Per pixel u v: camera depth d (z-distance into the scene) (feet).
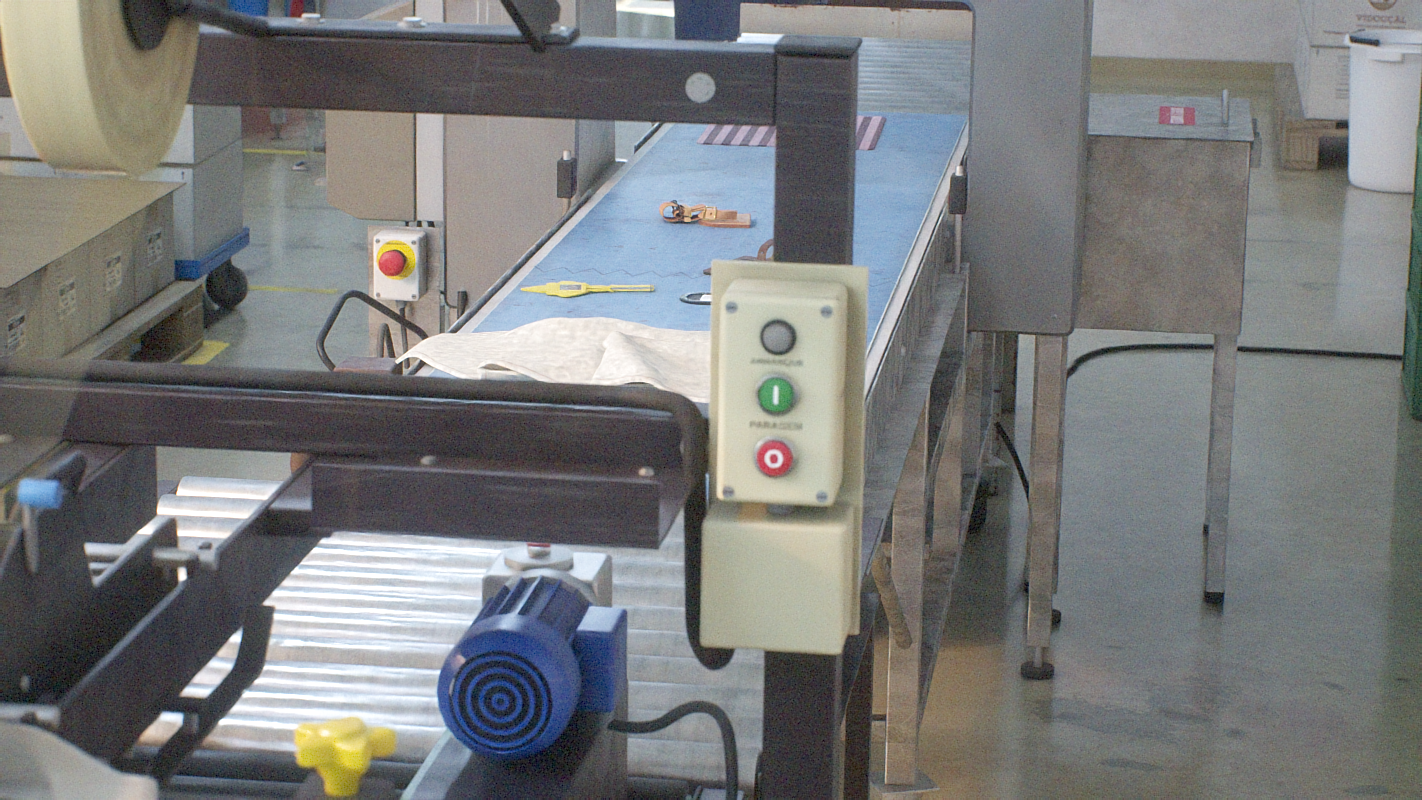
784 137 7.322
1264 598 18.607
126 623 6.593
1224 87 37.765
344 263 27.295
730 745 7.780
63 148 6.481
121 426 7.690
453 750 7.729
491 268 17.029
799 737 7.636
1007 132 16.510
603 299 14.218
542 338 13.266
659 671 9.439
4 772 5.461
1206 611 18.351
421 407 7.582
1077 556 19.356
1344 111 32.391
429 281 17.121
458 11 16.747
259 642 6.969
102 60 6.407
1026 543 19.602
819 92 7.288
